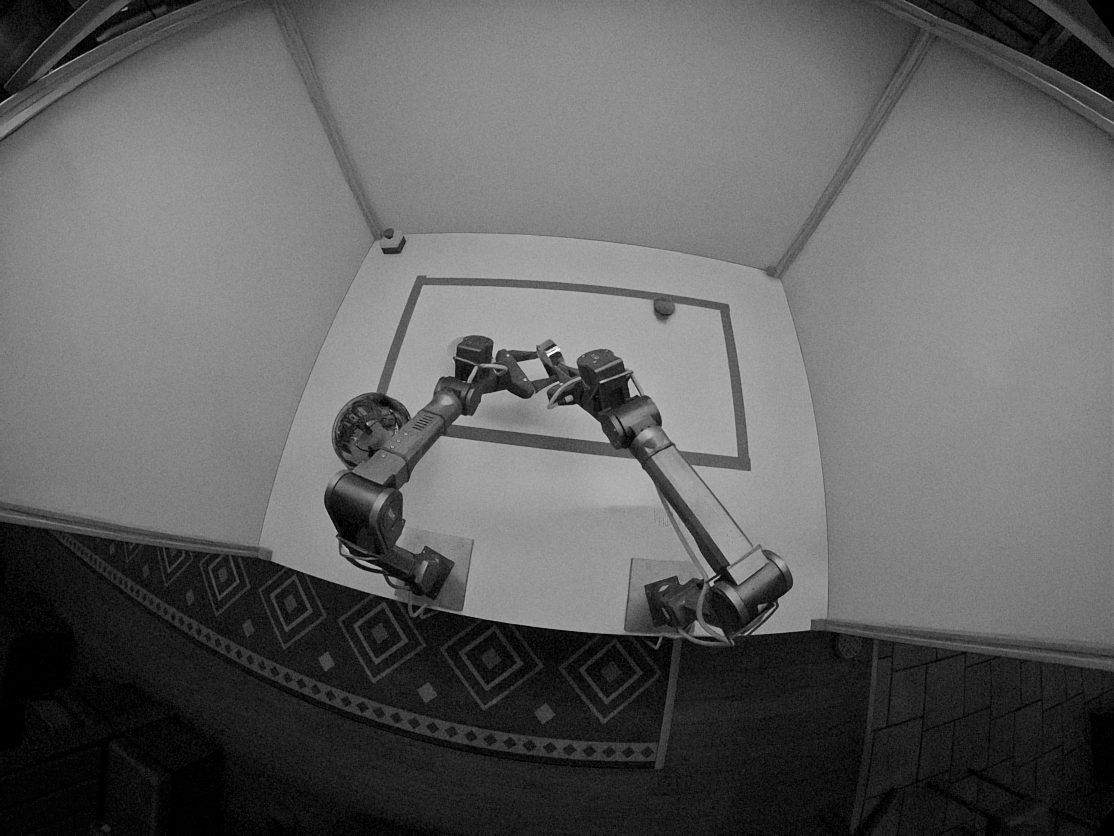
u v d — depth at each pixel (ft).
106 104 0.736
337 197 2.937
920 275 1.570
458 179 3.105
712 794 3.379
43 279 0.741
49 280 0.769
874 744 3.300
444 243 3.729
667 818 3.279
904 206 1.605
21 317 0.679
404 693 4.139
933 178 1.301
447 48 1.873
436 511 2.629
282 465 2.776
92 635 3.915
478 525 2.587
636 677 4.208
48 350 0.825
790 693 3.903
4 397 0.647
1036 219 0.732
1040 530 0.756
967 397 1.258
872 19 1.044
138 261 1.223
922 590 1.378
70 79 0.521
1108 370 0.512
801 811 3.036
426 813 3.379
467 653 4.394
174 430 1.669
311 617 4.519
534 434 2.847
